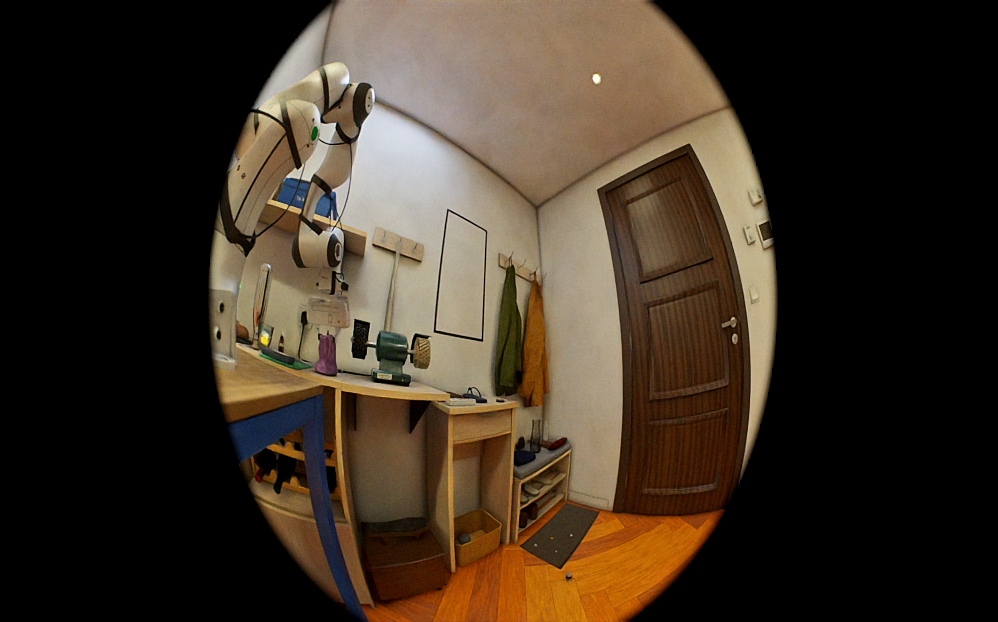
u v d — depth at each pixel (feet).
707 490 1.179
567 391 4.887
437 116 3.972
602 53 2.136
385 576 1.036
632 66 2.066
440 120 4.086
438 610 1.021
